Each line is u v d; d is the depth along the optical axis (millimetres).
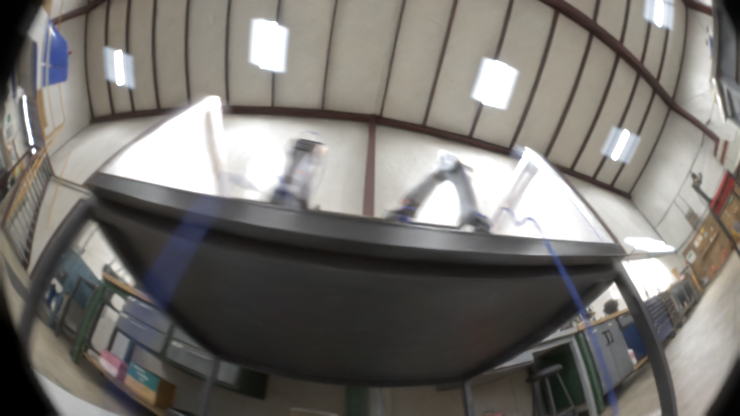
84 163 2958
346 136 5954
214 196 267
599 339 1354
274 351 709
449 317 503
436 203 4367
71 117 3279
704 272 2577
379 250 323
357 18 5269
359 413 955
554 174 767
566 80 5654
